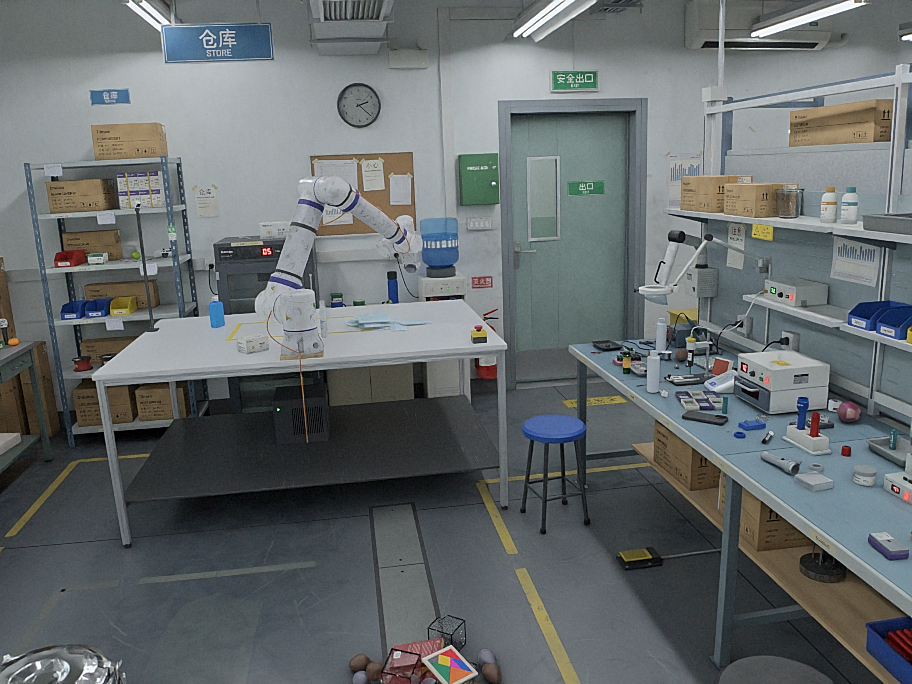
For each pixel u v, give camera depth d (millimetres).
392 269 5257
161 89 4748
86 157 4766
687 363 3228
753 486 2045
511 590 2924
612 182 5531
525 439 4568
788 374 2540
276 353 3425
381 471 3595
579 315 5726
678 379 2991
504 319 5467
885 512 1822
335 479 3519
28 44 4557
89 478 4196
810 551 2731
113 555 3302
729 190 3008
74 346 5022
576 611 2763
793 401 2568
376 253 5189
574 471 4052
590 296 5706
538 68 5104
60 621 2795
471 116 5105
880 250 2443
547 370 5785
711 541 3231
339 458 3781
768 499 1971
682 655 2478
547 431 3319
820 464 2136
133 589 3016
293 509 3721
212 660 2546
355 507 3719
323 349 3405
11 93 4605
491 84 5078
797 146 3274
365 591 2956
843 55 5434
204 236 5000
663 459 3543
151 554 3304
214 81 4790
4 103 4611
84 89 4672
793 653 2452
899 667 1993
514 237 5506
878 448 2164
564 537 3331
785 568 2625
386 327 3891
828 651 2449
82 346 4852
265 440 4081
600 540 3289
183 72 4746
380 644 2612
